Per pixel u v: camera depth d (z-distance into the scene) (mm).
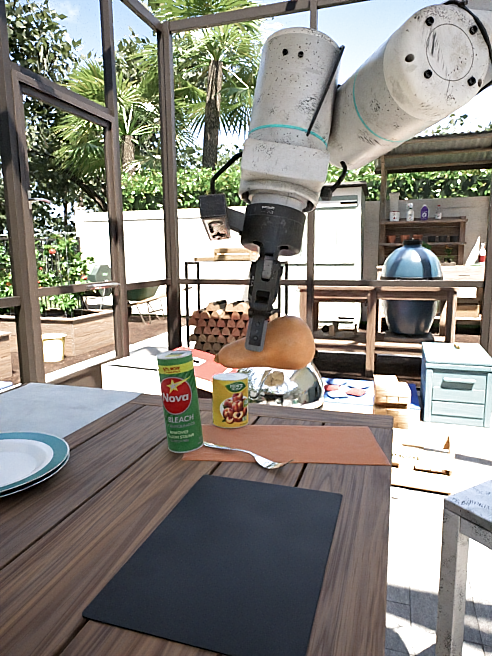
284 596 505
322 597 505
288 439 927
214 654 436
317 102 546
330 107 564
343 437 933
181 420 859
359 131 550
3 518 664
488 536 699
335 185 572
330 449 877
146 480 769
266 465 811
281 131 540
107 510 680
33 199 2630
